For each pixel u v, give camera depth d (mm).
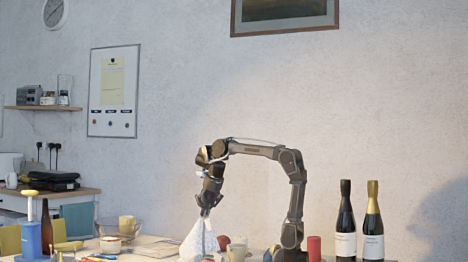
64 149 3003
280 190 2495
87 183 2905
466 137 2251
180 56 2790
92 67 2985
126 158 2826
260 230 2500
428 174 2281
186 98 2740
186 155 2694
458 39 2321
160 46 2845
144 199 2749
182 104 2744
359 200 2364
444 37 2342
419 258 2240
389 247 2290
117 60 2922
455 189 2234
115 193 2823
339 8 2525
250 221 2524
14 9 3362
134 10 2947
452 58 2318
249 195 2544
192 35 2782
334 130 2449
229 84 2664
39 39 3214
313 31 2552
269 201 2506
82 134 2964
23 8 3324
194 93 2728
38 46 3208
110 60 2941
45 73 3148
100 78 2951
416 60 2369
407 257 2257
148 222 2722
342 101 2456
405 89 2367
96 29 3033
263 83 2601
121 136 2840
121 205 2798
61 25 3127
